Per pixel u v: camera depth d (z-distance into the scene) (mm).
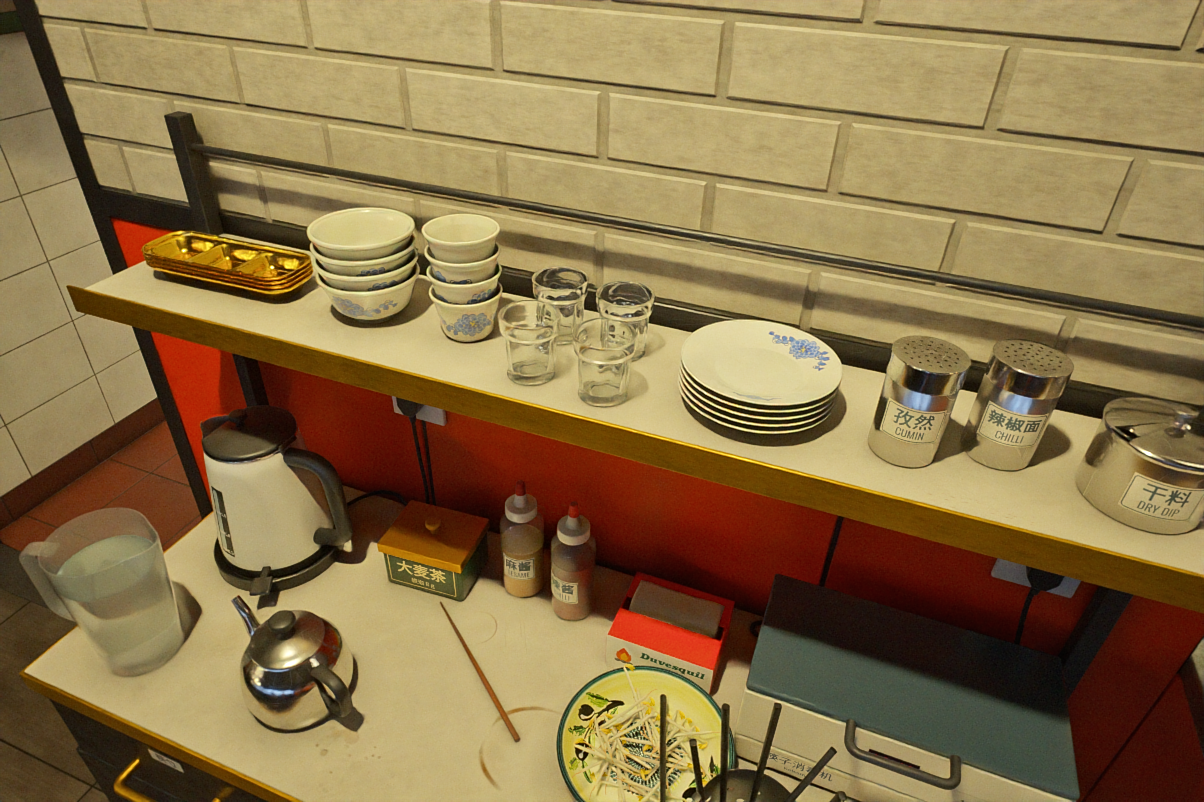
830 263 774
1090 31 600
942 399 626
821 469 663
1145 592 579
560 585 999
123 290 899
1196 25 577
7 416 2243
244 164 994
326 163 943
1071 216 672
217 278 882
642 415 721
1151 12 581
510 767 866
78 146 1082
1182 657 863
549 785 850
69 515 2364
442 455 1147
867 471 662
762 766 700
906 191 712
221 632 1006
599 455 1029
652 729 880
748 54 700
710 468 671
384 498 1229
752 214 777
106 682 940
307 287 919
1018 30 617
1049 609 895
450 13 784
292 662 855
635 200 817
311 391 1181
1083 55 611
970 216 705
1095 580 589
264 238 1041
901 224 729
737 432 704
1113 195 653
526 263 910
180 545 1132
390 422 1151
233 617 1027
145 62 963
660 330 858
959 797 773
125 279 922
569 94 782
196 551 1123
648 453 688
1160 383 718
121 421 2609
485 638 1011
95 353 2460
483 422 1078
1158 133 618
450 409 752
